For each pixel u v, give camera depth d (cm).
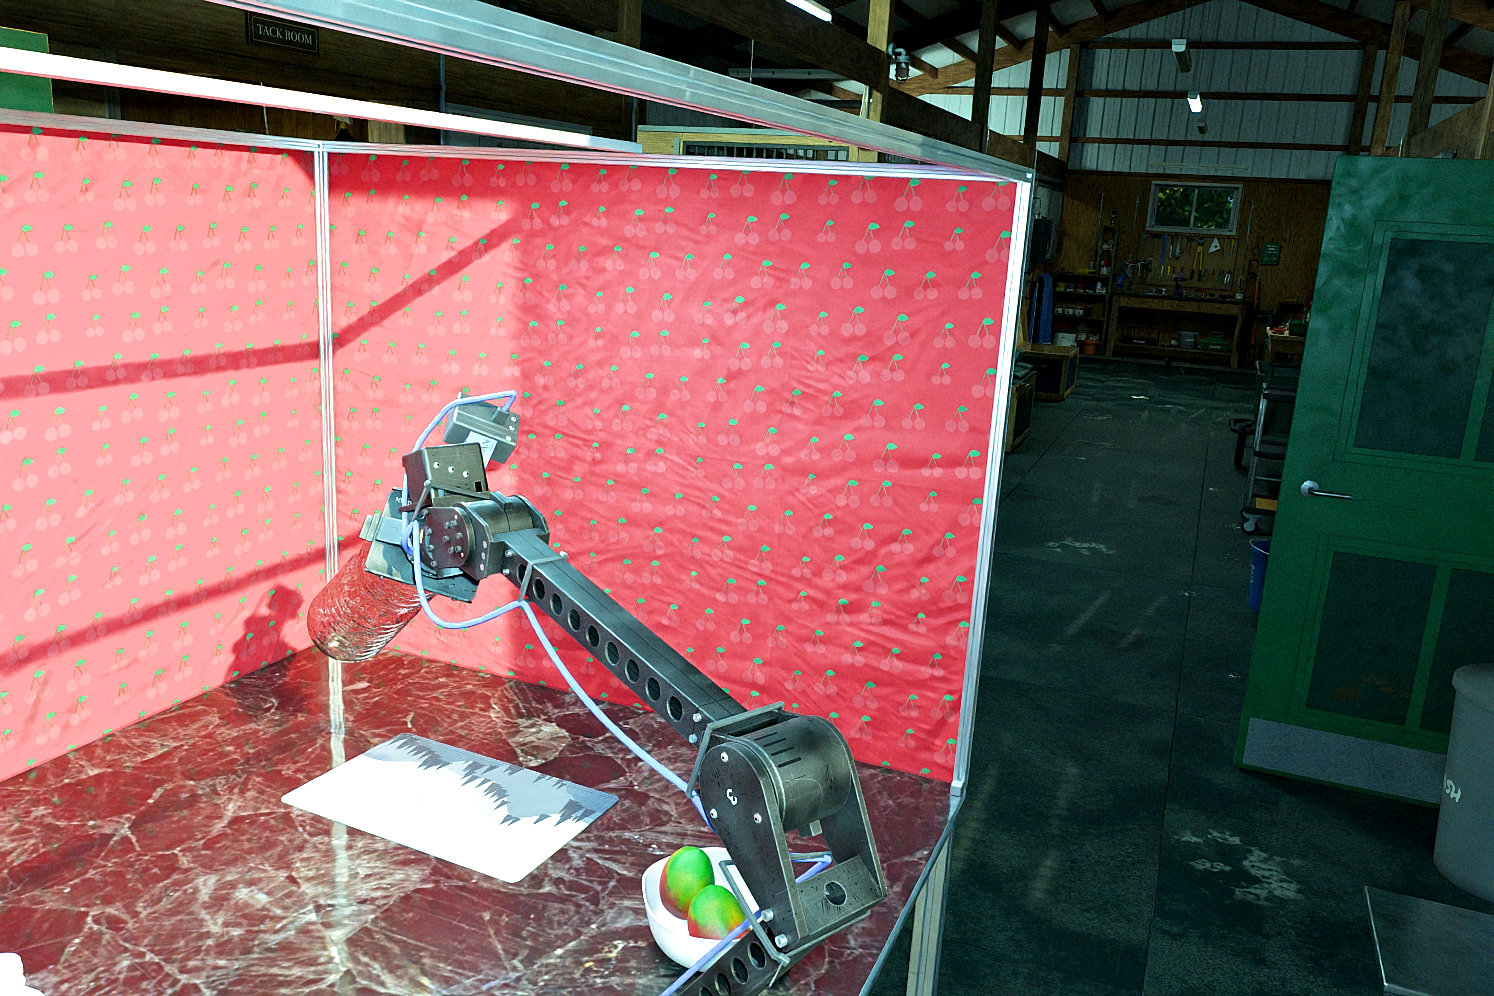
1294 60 1568.0
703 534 200.5
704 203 188.6
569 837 168.5
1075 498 786.3
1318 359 366.4
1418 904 309.2
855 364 183.9
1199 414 1178.8
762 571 197.5
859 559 190.1
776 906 75.2
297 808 172.5
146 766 182.2
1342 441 368.1
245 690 211.2
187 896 150.0
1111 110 1665.6
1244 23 1581.8
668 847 167.7
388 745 193.1
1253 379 1489.5
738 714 81.6
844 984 140.1
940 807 183.4
